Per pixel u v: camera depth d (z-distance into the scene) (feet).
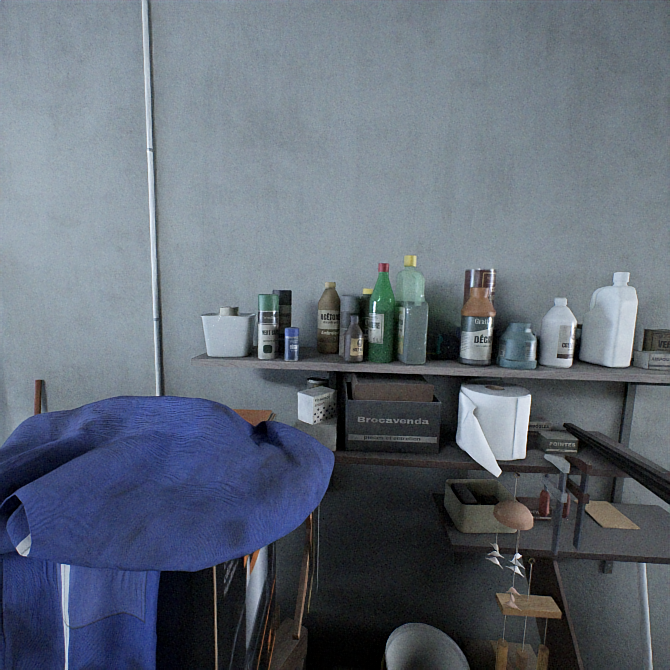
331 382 4.414
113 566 1.216
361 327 3.908
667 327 4.153
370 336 3.539
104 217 4.379
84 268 4.471
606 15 3.805
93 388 4.659
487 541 3.639
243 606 1.943
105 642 1.426
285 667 4.093
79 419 2.176
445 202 4.128
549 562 3.714
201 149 4.214
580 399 4.312
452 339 3.701
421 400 3.586
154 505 1.475
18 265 4.516
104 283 4.480
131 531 1.331
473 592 4.697
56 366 4.652
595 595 4.604
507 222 4.115
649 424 4.300
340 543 4.722
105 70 4.169
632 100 3.889
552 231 4.099
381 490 4.600
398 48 3.960
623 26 3.808
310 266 4.306
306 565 3.315
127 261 4.429
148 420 2.127
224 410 2.104
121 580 1.406
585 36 3.840
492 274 3.774
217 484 1.668
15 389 4.725
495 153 4.034
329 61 4.017
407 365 3.422
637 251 4.072
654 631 4.617
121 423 2.142
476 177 4.076
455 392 4.390
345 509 4.660
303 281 4.333
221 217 4.297
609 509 4.221
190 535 1.355
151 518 1.396
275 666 4.013
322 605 4.848
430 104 4.011
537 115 3.961
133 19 4.083
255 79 4.086
